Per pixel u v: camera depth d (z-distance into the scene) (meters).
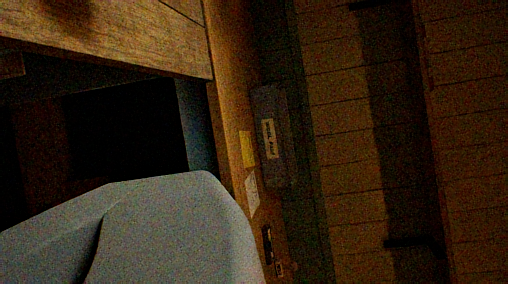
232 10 1.401
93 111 1.671
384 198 1.727
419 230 1.713
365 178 1.734
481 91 1.643
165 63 0.769
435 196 1.510
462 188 1.677
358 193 1.742
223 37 1.225
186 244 0.067
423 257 1.717
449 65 1.655
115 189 0.106
